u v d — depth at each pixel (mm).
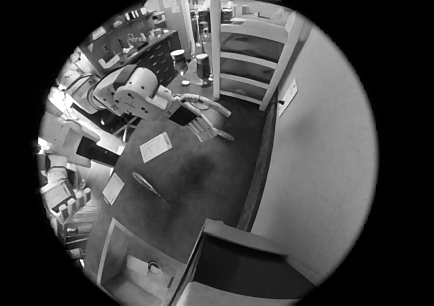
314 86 144
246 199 355
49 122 230
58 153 297
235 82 508
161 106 231
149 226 347
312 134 139
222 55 316
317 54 127
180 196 380
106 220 355
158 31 1179
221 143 438
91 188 1328
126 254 428
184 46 1836
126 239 431
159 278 383
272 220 176
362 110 53
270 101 439
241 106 498
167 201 375
